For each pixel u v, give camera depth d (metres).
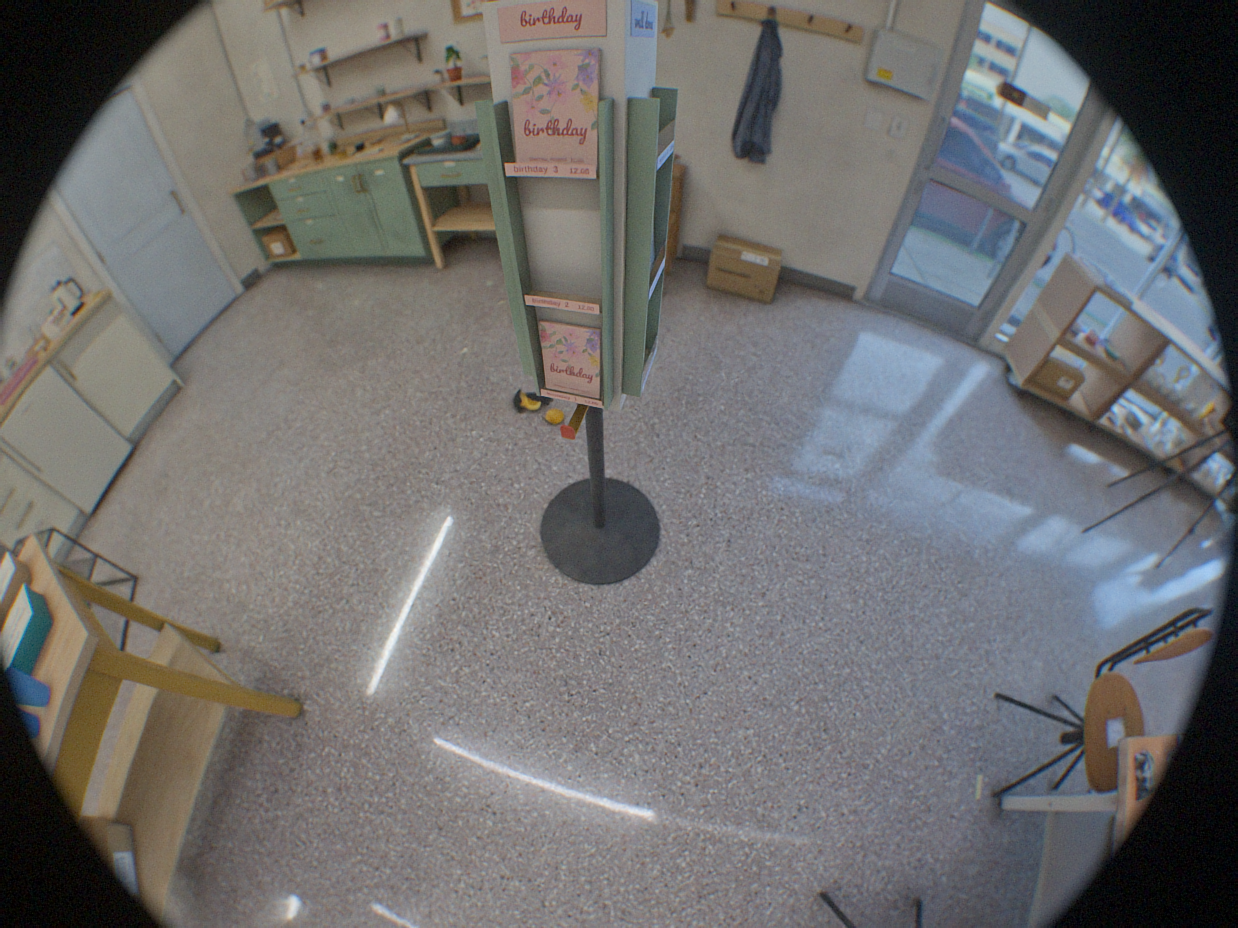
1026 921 0.559
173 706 0.810
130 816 0.573
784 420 1.780
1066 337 1.467
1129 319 1.323
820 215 1.993
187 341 2.325
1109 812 0.549
